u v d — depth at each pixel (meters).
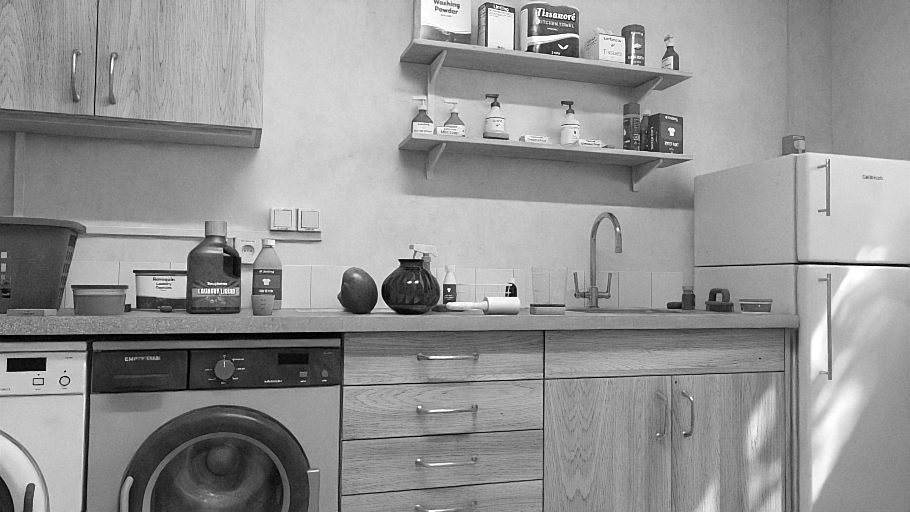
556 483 2.028
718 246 2.694
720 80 2.971
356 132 2.484
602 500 2.071
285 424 1.803
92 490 1.662
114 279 2.215
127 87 1.964
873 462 2.320
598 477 2.070
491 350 1.981
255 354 1.781
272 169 2.390
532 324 1.979
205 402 1.746
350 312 2.067
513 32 2.531
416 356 1.914
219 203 2.334
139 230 2.241
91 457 1.663
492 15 2.493
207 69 2.032
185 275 2.056
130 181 2.252
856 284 2.326
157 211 2.274
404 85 2.544
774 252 2.412
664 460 2.141
